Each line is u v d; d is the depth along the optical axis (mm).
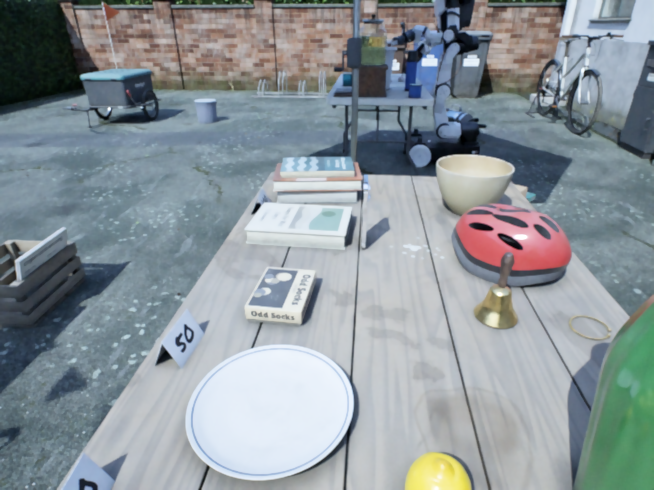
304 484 437
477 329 658
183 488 434
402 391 547
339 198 1116
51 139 4775
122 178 3564
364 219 851
